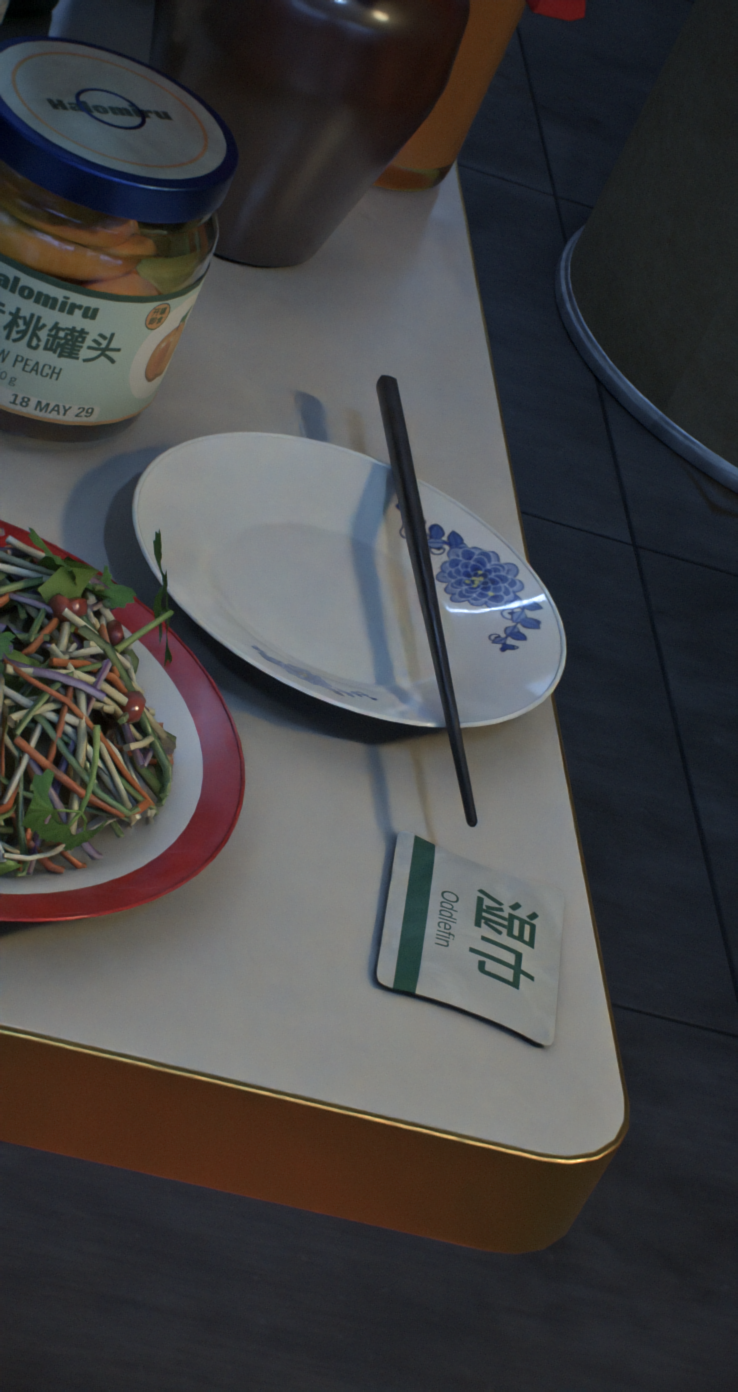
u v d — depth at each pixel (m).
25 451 1.083
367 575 1.090
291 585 1.068
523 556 1.152
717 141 2.824
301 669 1.025
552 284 3.065
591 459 2.831
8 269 1.040
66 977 0.888
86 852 0.904
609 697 2.545
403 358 1.231
